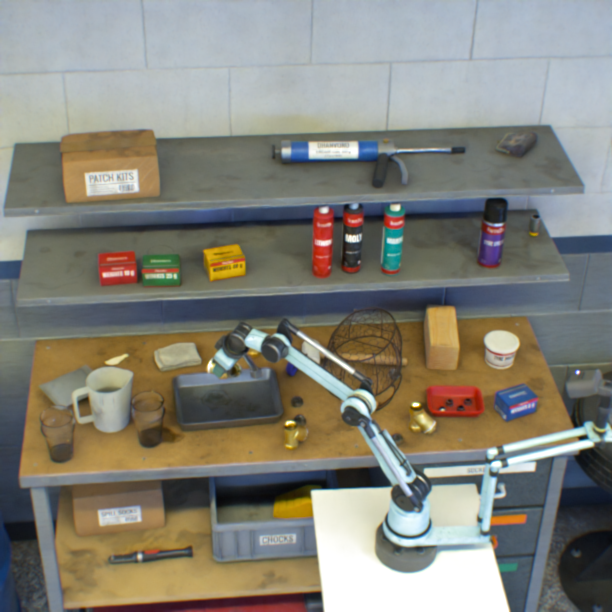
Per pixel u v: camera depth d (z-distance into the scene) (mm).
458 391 3503
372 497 3219
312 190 3119
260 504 3909
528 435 3381
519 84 3358
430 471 3394
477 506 3199
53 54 3168
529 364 3636
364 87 3314
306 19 3181
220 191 3108
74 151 3024
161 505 3773
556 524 4306
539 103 3399
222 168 3203
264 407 3454
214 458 3287
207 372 3520
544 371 3611
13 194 3080
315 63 3258
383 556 3014
